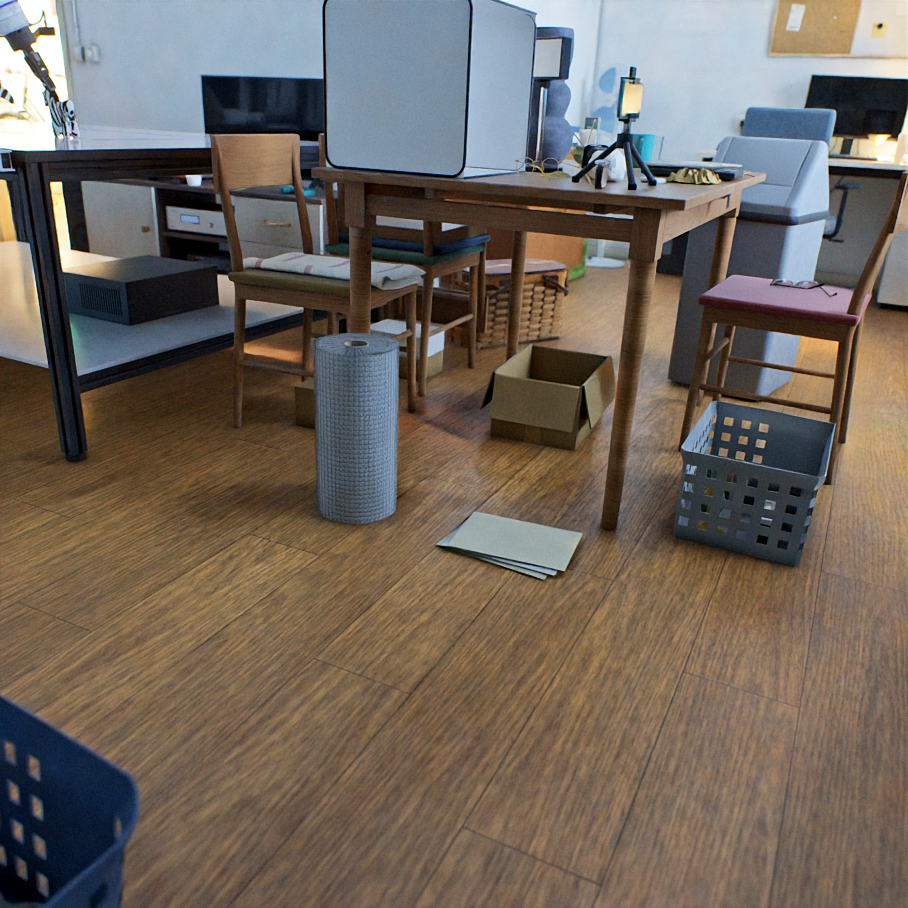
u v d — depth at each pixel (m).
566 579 1.697
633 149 1.749
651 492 2.115
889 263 4.323
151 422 2.413
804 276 2.833
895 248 4.288
